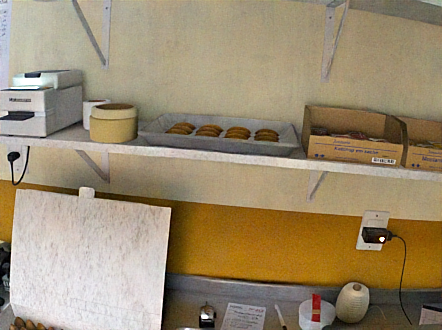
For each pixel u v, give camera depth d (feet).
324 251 3.376
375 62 2.823
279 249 3.412
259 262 3.474
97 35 2.979
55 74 2.500
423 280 3.379
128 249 2.702
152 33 2.937
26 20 2.982
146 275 2.671
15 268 2.742
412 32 2.705
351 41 2.796
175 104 3.102
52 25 2.980
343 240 3.324
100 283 2.684
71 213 2.765
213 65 2.973
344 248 3.348
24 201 2.805
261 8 2.794
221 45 2.918
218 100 3.057
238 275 3.541
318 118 2.684
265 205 3.293
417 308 3.269
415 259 3.316
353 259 3.374
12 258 2.754
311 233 3.332
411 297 3.323
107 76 3.082
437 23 2.536
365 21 2.731
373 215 3.195
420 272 3.354
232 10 2.822
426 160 2.270
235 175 3.237
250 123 2.956
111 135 2.424
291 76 2.937
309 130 2.337
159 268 2.671
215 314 3.057
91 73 3.086
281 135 2.892
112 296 2.666
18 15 2.971
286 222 3.323
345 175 3.138
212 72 2.992
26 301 2.702
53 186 3.461
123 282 2.675
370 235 3.097
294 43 2.854
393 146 2.272
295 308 3.335
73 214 2.763
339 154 2.327
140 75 3.054
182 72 3.015
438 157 2.255
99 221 2.742
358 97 2.928
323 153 2.336
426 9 2.042
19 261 2.747
